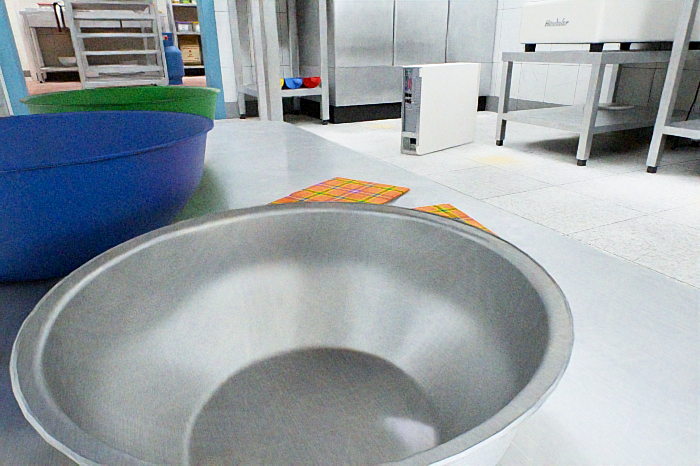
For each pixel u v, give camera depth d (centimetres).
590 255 50.5
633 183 146.8
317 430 27.8
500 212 63.7
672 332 37.0
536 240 54.5
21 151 63.3
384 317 34.8
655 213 121.0
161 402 27.5
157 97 108.7
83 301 24.9
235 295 34.8
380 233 35.4
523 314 25.2
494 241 29.3
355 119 269.0
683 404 29.7
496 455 18.0
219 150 104.0
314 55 272.6
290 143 110.5
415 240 34.1
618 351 34.8
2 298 43.4
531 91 271.8
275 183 78.5
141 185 43.9
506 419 15.4
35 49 648.3
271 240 35.9
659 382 31.6
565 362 17.8
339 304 36.1
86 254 45.3
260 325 34.8
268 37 134.9
